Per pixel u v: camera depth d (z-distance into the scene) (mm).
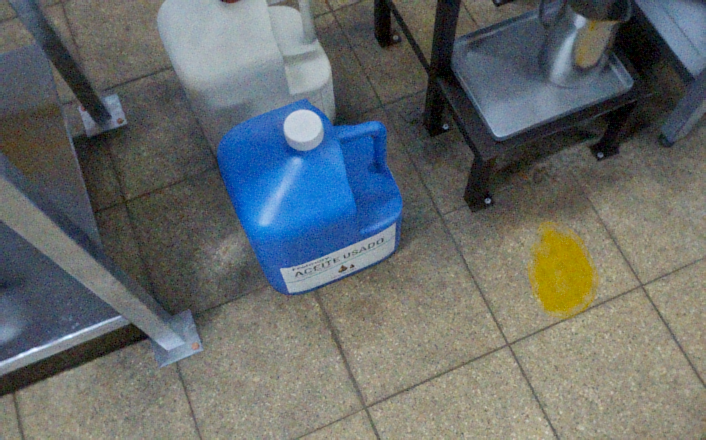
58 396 1209
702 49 1249
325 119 1033
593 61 1147
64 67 1258
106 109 1406
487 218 1338
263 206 1008
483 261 1301
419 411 1189
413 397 1199
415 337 1243
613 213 1338
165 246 1324
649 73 1473
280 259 1093
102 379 1220
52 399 1207
